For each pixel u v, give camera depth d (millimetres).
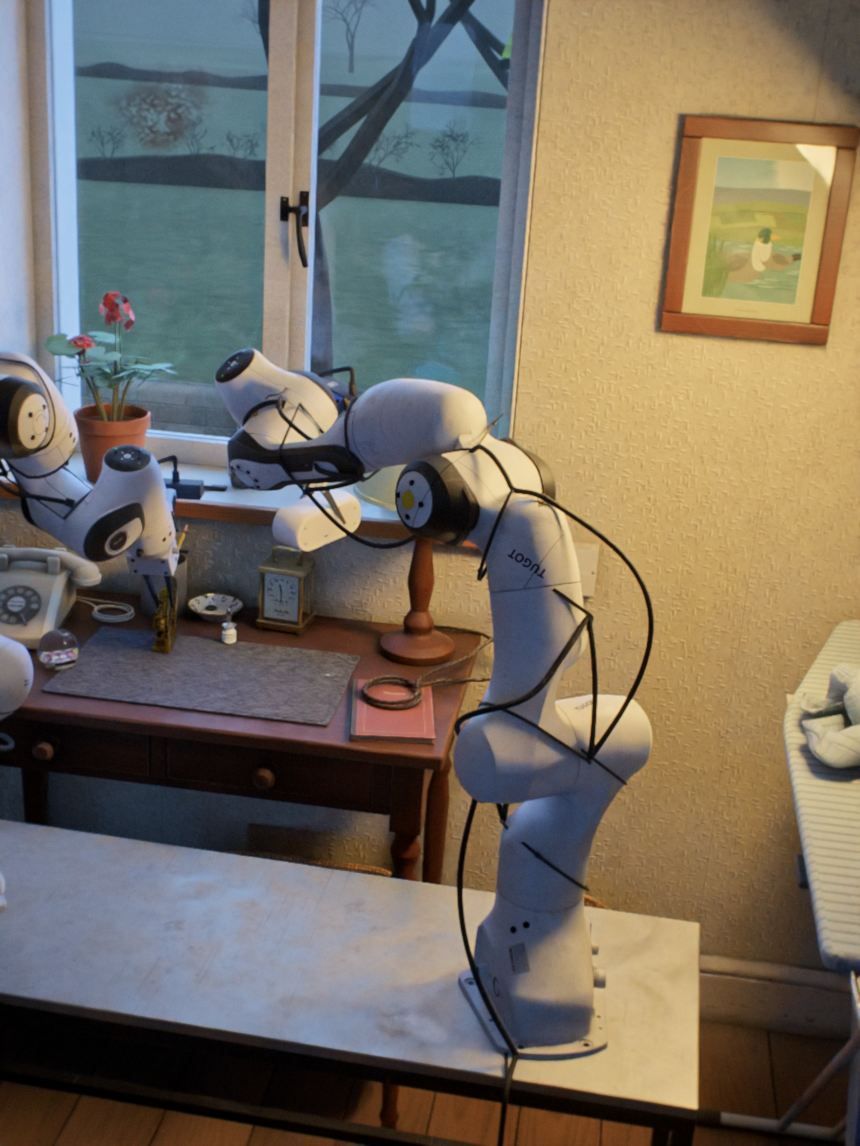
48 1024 1796
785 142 2284
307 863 2726
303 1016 1784
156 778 2309
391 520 2611
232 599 2675
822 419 2445
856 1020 2115
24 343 2774
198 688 2348
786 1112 2621
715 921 2796
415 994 1838
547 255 2422
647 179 2358
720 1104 2631
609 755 1733
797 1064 2747
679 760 2694
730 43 2271
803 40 2254
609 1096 1684
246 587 2707
